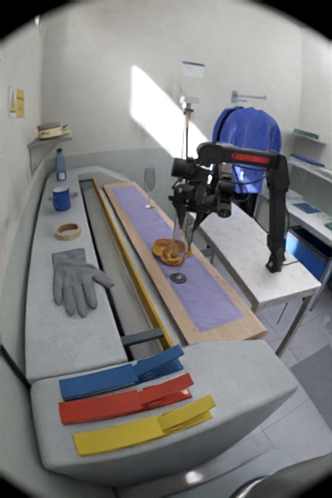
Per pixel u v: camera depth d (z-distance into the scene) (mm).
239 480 742
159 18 1215
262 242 1100
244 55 1604
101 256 996
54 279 638
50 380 403
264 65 1709
